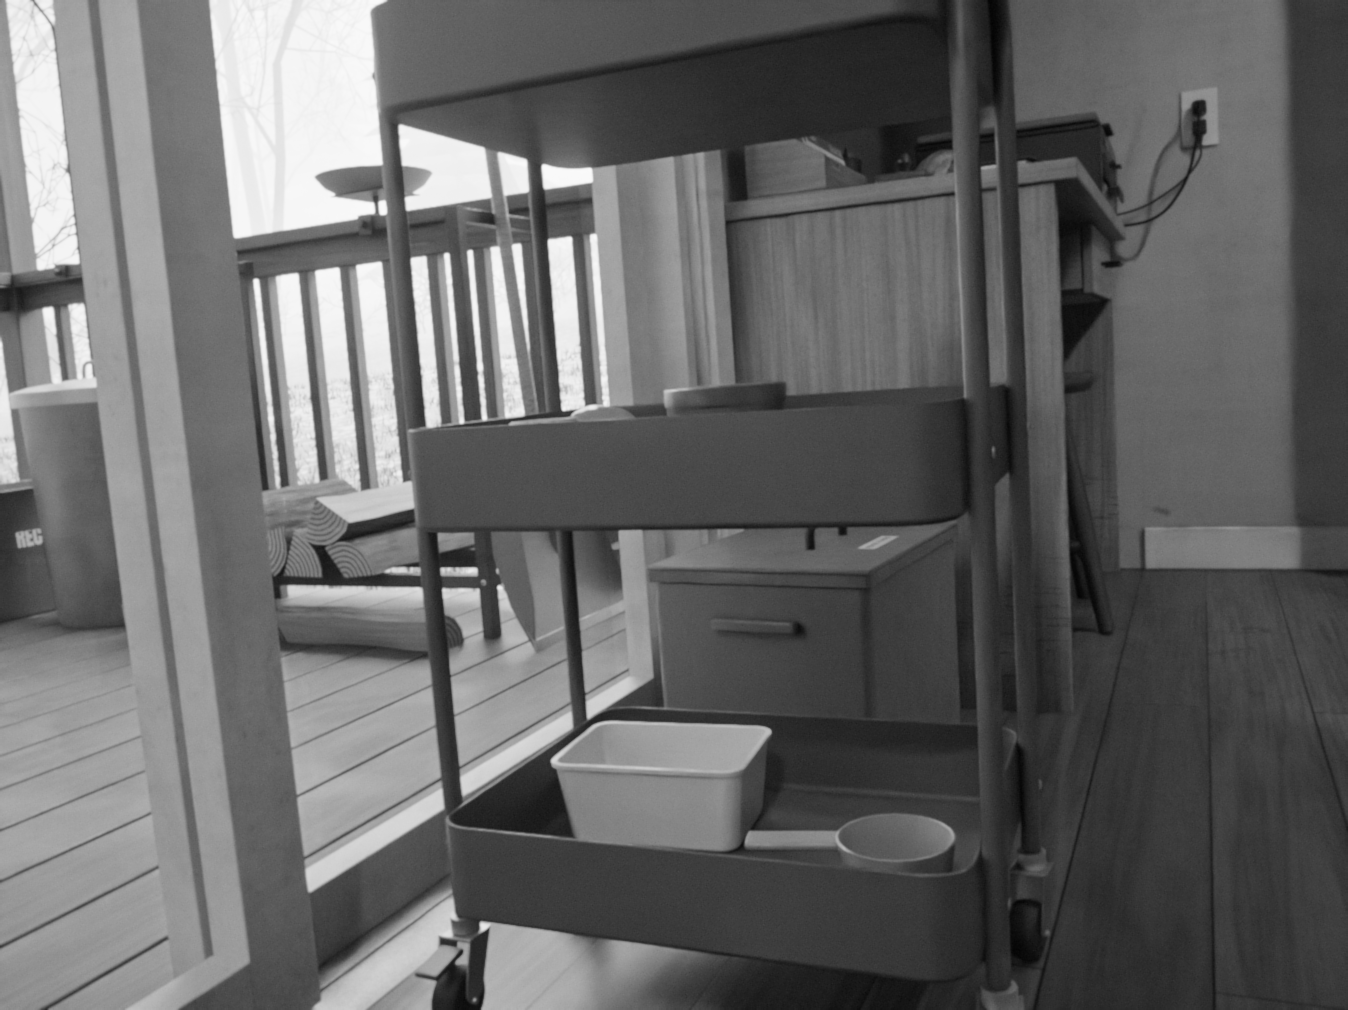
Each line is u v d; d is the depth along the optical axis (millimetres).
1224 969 911
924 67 775
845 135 2303
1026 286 1526
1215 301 2413
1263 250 2363
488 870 849
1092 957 946
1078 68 2462
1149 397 2492
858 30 676
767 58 725
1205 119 2350
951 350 1578
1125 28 2413
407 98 788
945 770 1021
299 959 916
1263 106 2327
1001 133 886
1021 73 2511
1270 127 2327
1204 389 2445
